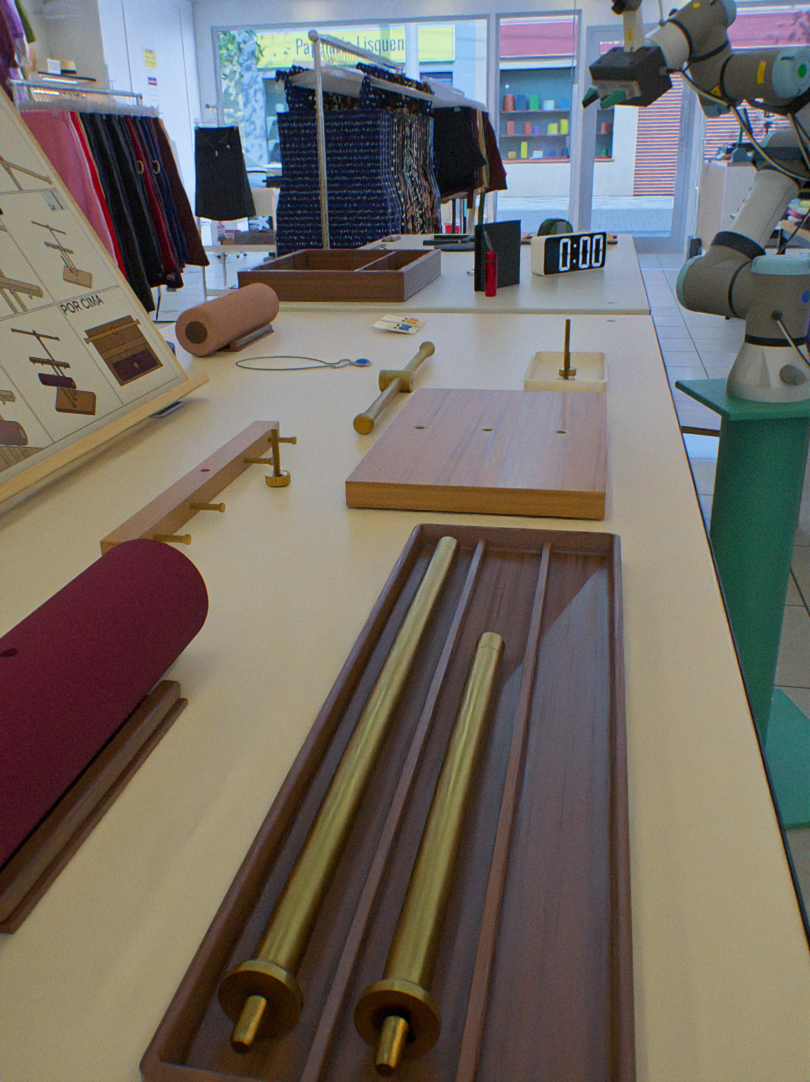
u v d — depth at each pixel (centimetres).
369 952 25.0
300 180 309.4
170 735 35.2
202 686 38.4
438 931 24.0
